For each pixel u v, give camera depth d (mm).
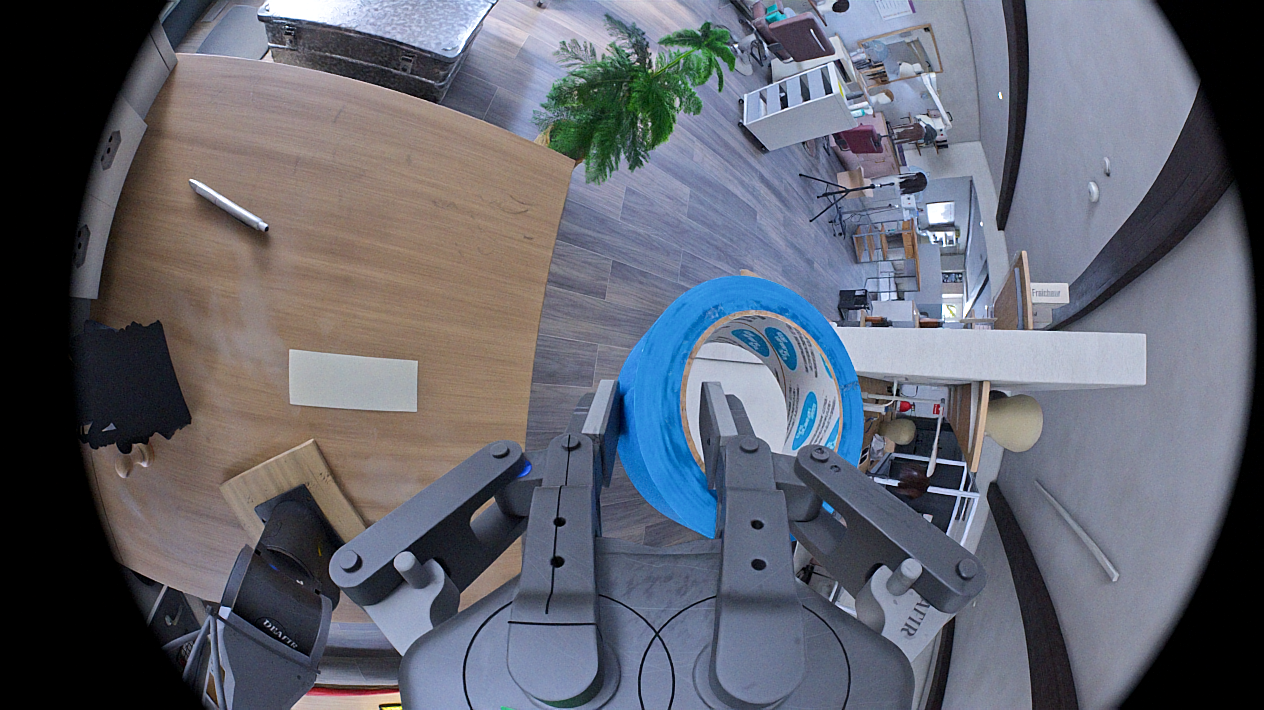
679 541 1869
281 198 155
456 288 298
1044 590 582
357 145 205
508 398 339
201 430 87
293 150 153
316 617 80
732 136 2186
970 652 1037
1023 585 787
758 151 2445
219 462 99
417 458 264
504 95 1075
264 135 122
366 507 217
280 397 165
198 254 87
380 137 220
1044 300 628
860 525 56
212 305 107
